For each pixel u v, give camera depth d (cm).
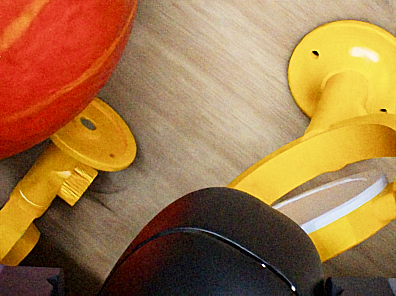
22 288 12.3
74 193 37.0
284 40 33.9
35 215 38.2
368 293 12.7
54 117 24.6
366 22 32.2
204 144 38.4
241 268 11.5
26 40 21.1
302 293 12.0
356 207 22.5
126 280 11.9
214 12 34.3
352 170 36.4
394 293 12.7
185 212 12.6
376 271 39.2
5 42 20.8
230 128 37.4
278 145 37.0
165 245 11.8
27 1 20.5
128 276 11.9
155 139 39.3
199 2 34.3
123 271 12.2
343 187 25.8
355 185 25.1
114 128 38.1
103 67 24.7
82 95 24.8
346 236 22.2
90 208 43.5
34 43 21.3
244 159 38.1
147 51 36.6
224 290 11.1
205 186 39.9
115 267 12.9
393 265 38.6
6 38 20.7
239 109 36.6
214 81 36.3
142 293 11.3
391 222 37.3
